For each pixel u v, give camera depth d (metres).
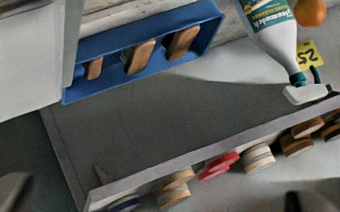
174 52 1.606
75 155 1.689
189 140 1.750
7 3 0.573
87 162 1.689
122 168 1.699
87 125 1.718
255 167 1.673
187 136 1.753
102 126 1.723
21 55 0.657
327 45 1.903
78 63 1.422
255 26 1.539
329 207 0.125
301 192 0.131
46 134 1.716
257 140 1.641
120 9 1.417
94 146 1.704
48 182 1.680
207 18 1.495
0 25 0.586
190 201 1.702
